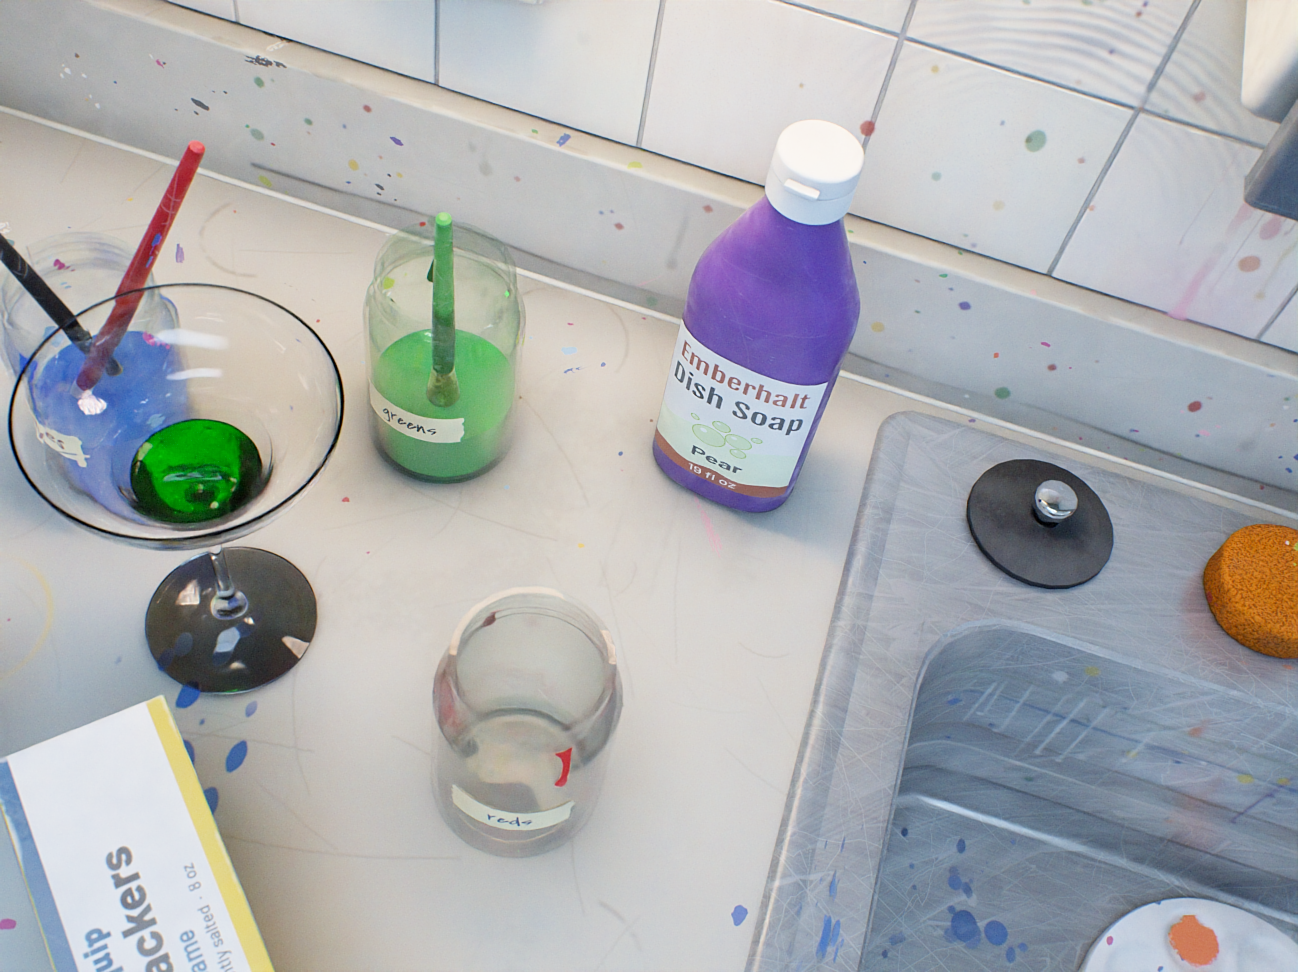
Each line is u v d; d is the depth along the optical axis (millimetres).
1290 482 756
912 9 611
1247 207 641
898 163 677
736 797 637
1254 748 733
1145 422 750
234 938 447
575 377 757
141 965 438
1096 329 707
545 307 781
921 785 849
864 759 654
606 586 688
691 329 636
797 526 724
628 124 704
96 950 439
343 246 784
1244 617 705
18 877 573
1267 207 498
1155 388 728
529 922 593
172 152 794
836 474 746
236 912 451
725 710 661
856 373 783
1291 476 752
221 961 443
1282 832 787
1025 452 768
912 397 782
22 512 665
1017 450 768
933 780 842
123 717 482
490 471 716
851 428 765
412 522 692
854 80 646
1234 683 707
